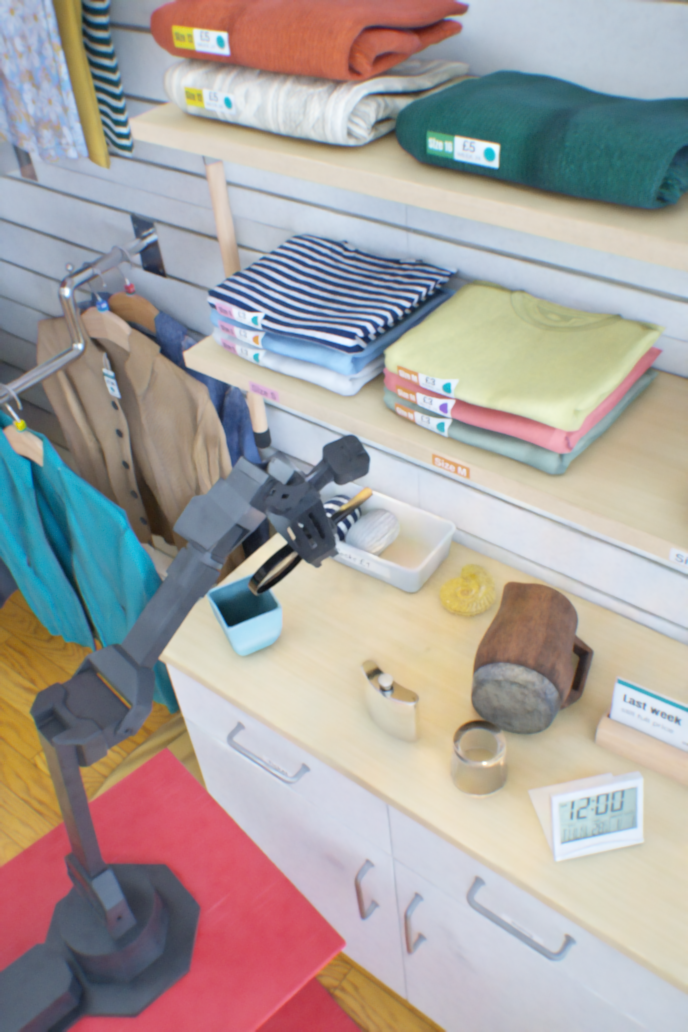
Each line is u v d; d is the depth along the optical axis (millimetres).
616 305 1124
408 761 1259
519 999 1370
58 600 1896
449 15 963
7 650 2531
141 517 1932
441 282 1204
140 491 1941
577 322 1106
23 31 1292
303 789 1429
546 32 989
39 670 2469
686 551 908
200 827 1400
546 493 986
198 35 945
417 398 1056
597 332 1079
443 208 856
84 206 1691
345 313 1147
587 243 785
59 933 1290
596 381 987
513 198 822
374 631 1433
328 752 1281
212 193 1302
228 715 1448
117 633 1820
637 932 1068
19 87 1362
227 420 1649
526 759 1246
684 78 929
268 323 1151
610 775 1216
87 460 1968
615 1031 1229
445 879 1291
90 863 1134
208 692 1445
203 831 1395
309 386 1172
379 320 1117
